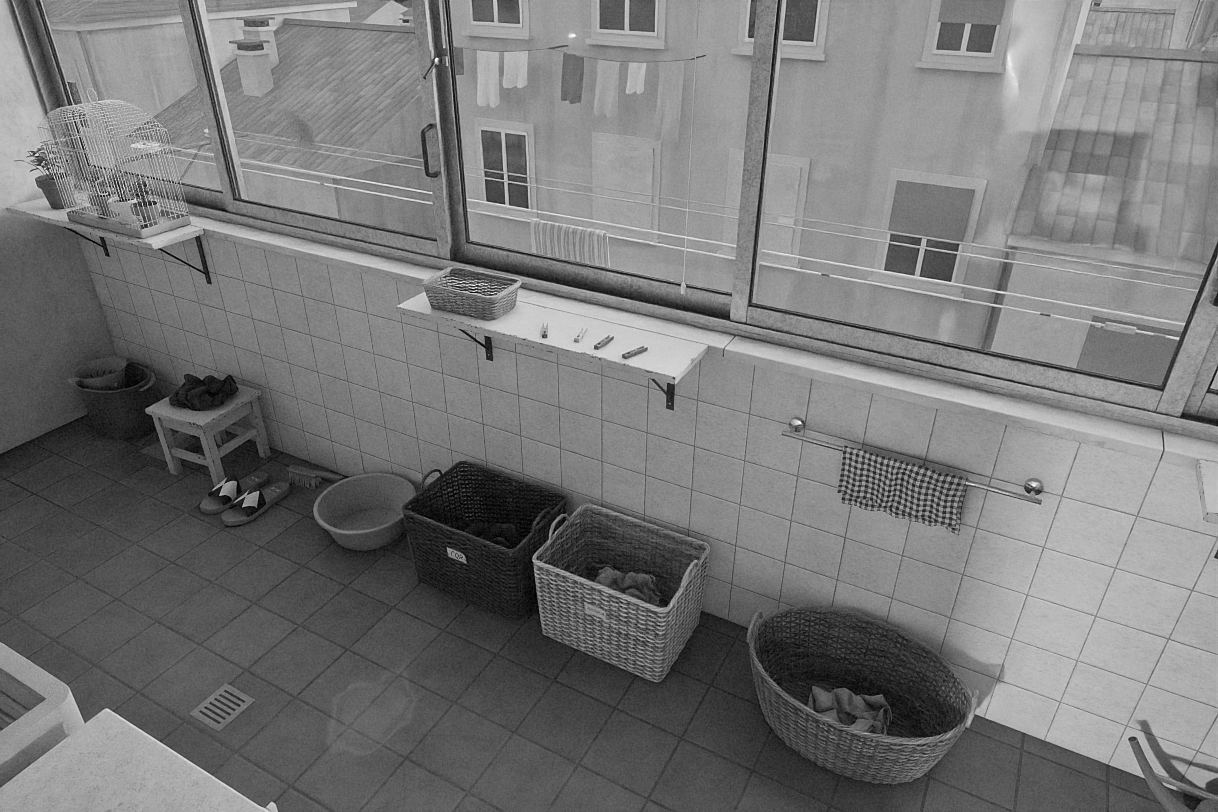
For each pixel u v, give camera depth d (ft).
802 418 6.820
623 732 7.111
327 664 7.752
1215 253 5.062
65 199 9.911
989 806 6.525
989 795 6.609
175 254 10.125
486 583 8.154
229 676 7.620
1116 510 5.892
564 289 7.581
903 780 6.645
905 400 6.130
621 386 7.609
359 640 8.019
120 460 10.729
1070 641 6.529
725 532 7.780
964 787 6.670
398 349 8.893
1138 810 6.503
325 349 9.511
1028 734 7.119
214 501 9.843
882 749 6.257
